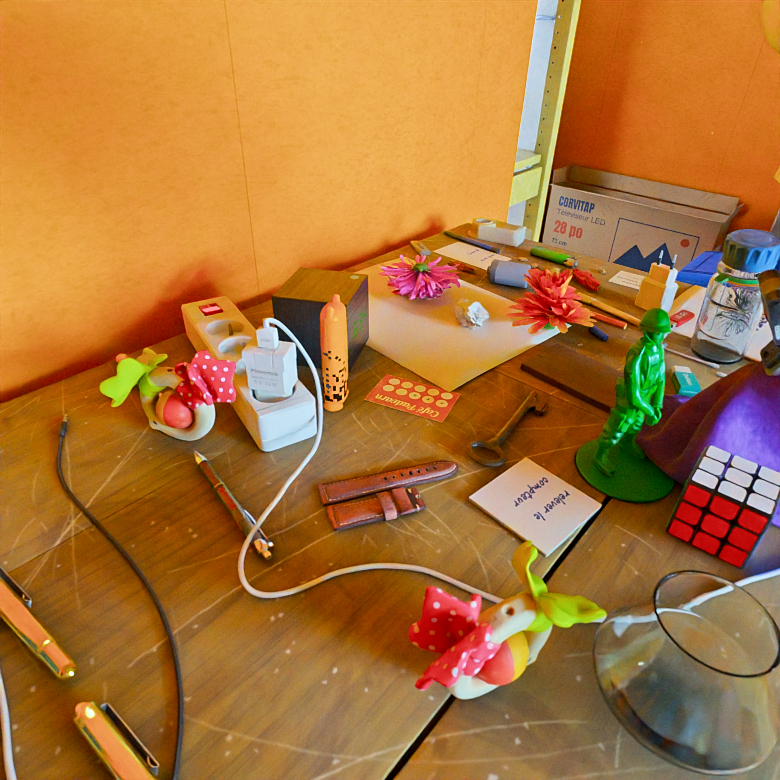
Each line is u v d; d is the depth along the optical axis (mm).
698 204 2240
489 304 764
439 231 1091
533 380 609
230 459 490
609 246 2427
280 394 503
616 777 293
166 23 570
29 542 410
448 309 748
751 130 2039
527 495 458
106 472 473
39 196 541
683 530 421
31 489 454
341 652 346
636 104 2265
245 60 650
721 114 2082
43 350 599
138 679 329
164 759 294
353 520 429
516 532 426
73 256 586
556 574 399
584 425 544
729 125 2079
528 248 952
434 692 327
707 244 2158
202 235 694
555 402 575
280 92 702
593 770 296
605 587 391
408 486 468
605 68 2292
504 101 1093
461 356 645
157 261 661
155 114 595
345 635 355
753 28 1923
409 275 748
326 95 758
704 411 503
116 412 542
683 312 741
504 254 925
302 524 431
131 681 328
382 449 507
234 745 301
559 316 696
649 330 418
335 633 356
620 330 712
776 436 452
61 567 392
